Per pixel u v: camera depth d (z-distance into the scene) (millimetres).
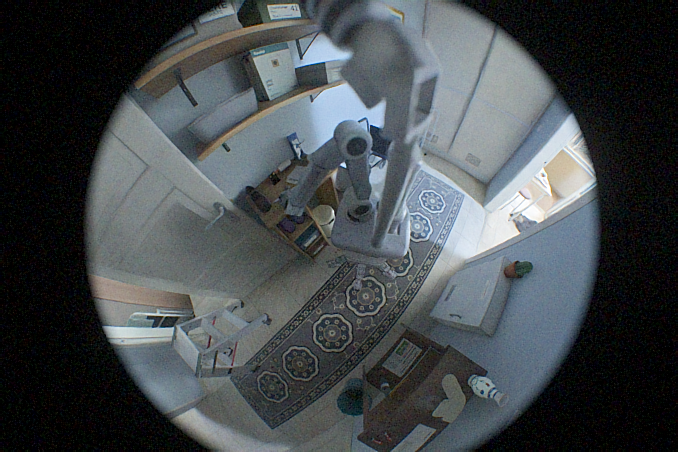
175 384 527
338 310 1248
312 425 682
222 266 856
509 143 1019
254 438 527
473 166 1682
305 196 488
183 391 537
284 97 459
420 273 1304
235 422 613
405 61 74
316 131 969
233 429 550
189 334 946
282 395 857
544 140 493
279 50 330
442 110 1438
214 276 851
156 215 356
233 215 682
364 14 57
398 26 55
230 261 888
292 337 1156
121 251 247
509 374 208
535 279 363
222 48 173
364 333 1124
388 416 299
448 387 315
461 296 812
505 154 1154
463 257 1296
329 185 1063
